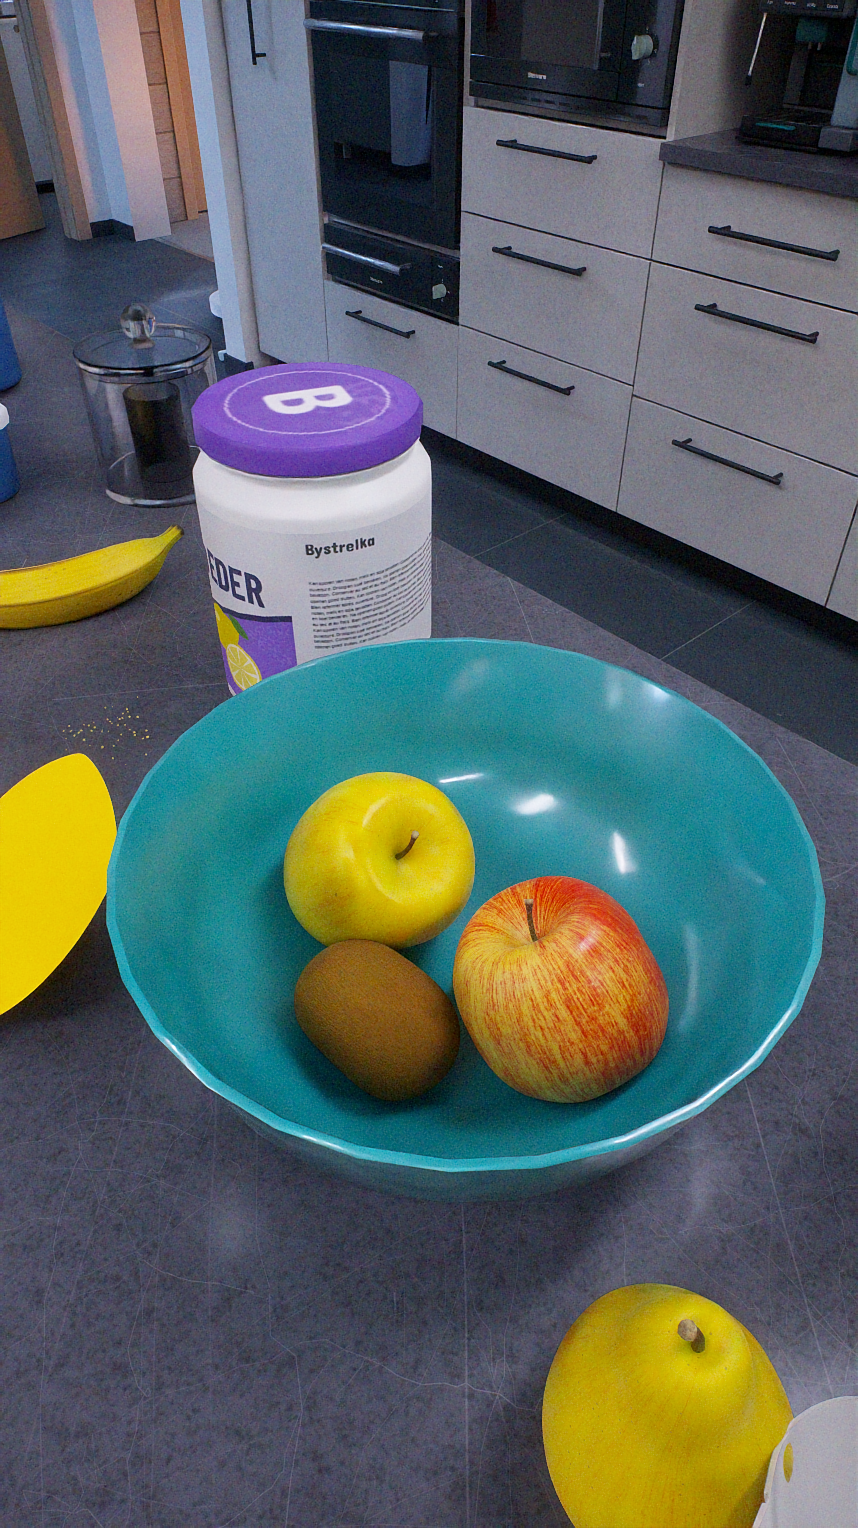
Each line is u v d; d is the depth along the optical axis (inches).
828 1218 13.68
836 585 83.29
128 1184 14.03
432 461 116.32
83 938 17.35
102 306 160.45
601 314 88.91
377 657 17.26
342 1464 11.52
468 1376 12.21
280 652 19.94
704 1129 14.67
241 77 111.16
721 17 74.37
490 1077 14.92
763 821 14.71
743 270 77.06
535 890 14.28
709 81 76.90
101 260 180.90
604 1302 10.79
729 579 94.78
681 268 81.19
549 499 108.25
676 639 88.37
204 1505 11.22
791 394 78.66
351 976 14.03
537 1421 11.85
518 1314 12.74
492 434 106.47
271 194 116.44
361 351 116.92
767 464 83.08
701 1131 14.64
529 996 12.74
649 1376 9.04
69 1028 15.96
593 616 91.19
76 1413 11.90
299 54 102.74
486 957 13.35
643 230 82.01
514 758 18.17
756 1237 13.48
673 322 83.76
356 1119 13.83
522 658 17.36
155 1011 11.58
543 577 96.43
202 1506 11.22
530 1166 10.16
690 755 16.12
